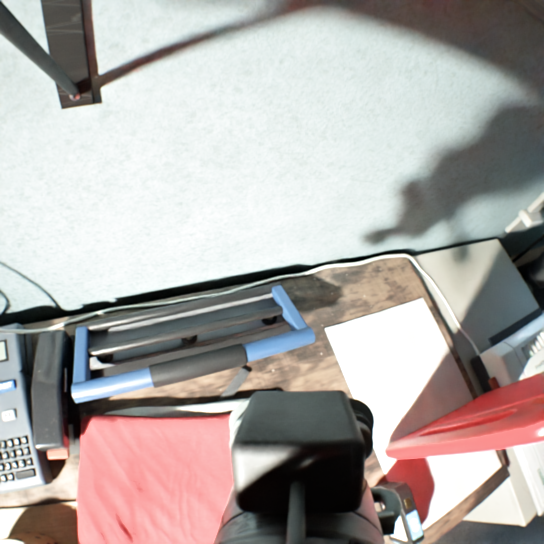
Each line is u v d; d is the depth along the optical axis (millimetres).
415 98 281
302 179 343
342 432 68
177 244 368
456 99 295
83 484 260
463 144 372
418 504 340
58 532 235
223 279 480
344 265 529
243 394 384
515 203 626
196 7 157
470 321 561
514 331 532
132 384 288
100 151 224
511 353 449
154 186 279
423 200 472
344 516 65
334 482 62
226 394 373
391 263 562
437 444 271
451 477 368
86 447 284
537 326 508
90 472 271
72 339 356
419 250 660
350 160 339
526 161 467
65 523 244
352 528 61
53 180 226
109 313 396
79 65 155
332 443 64
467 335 526
